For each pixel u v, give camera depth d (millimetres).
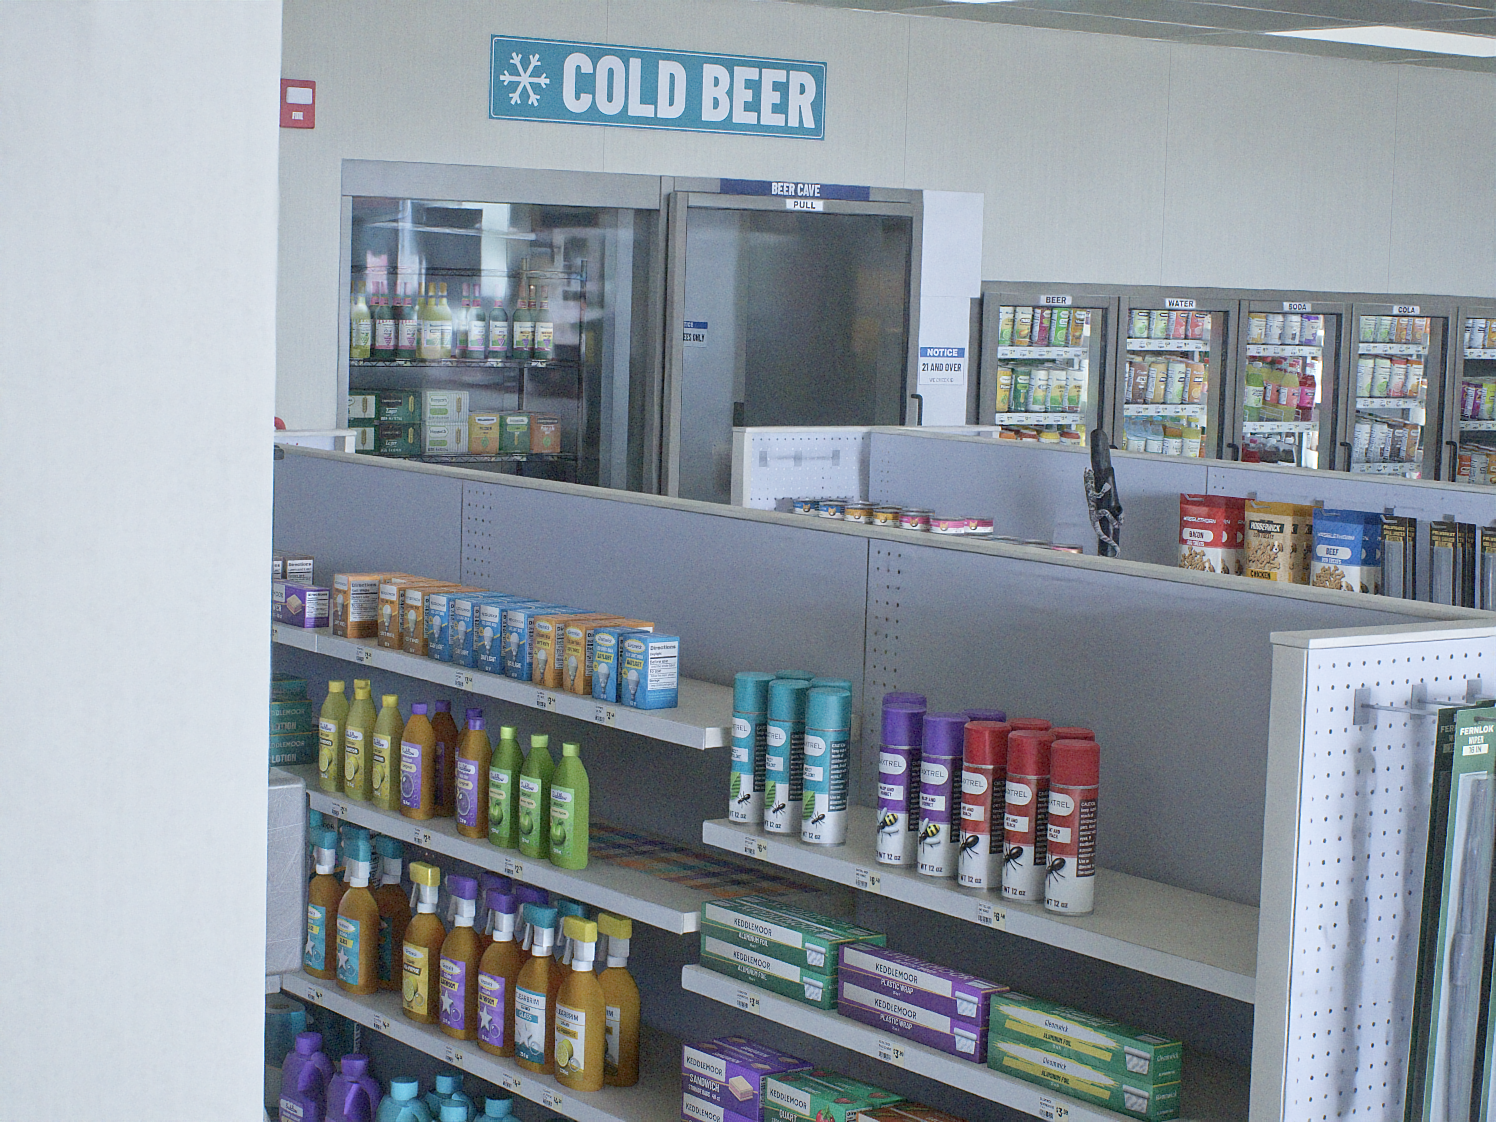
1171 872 4153
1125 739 4219
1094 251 10704
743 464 7568
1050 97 10511
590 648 4822
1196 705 4104
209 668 1259
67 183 1200
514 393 12677
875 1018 4197
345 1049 5907
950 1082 4033
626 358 12211
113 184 1212
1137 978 4215
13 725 1209
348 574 5480
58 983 1232
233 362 1251
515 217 12595
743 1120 4405
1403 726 3512
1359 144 11459
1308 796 3427
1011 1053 3962
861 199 10053
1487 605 5945
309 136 8821
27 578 1206
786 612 4846
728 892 4687
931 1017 4096
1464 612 3736
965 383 10407
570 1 9307
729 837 4475
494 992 4959
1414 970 3567
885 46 10056
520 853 4948
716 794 5019
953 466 7520
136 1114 1258
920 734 4203
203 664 1257
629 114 9470
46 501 1208
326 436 6922
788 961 4354
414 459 12421
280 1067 5828
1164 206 10885
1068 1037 3873
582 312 12246
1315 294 11394
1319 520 6323
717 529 4992
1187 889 4129
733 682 4506
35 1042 1228
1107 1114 3794
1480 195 11899
